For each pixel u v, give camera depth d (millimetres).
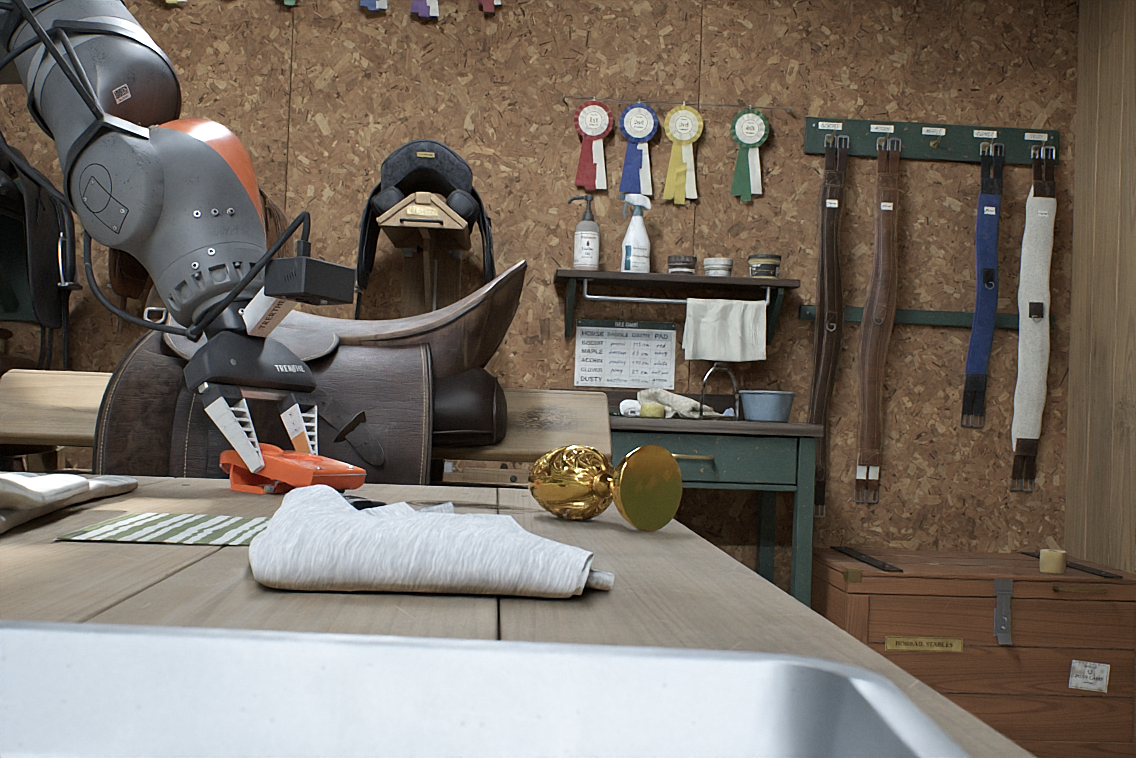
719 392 3588
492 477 3491
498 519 580
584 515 873
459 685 249
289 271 1007
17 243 3448
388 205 3038
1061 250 3661
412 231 3405
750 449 3107
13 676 251
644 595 547
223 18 3519
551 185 3569
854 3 3636
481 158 3558
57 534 690
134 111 1156
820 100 3624
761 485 3110
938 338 3632
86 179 1051
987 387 3639
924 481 3621
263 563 510
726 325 3419
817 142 3600
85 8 1179
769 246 3606
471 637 434
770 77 3616
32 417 1384
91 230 1066
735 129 3564
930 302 3633
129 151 1038
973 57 3656
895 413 3620
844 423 3609
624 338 3567
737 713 247
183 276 1049
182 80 3508
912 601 2991
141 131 1067
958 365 3634
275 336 1393
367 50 3543
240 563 599
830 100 3626
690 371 3584
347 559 511
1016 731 3001
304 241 1027
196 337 1075
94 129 1045
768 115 3613
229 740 248
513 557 517
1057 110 3669
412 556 514
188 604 479
